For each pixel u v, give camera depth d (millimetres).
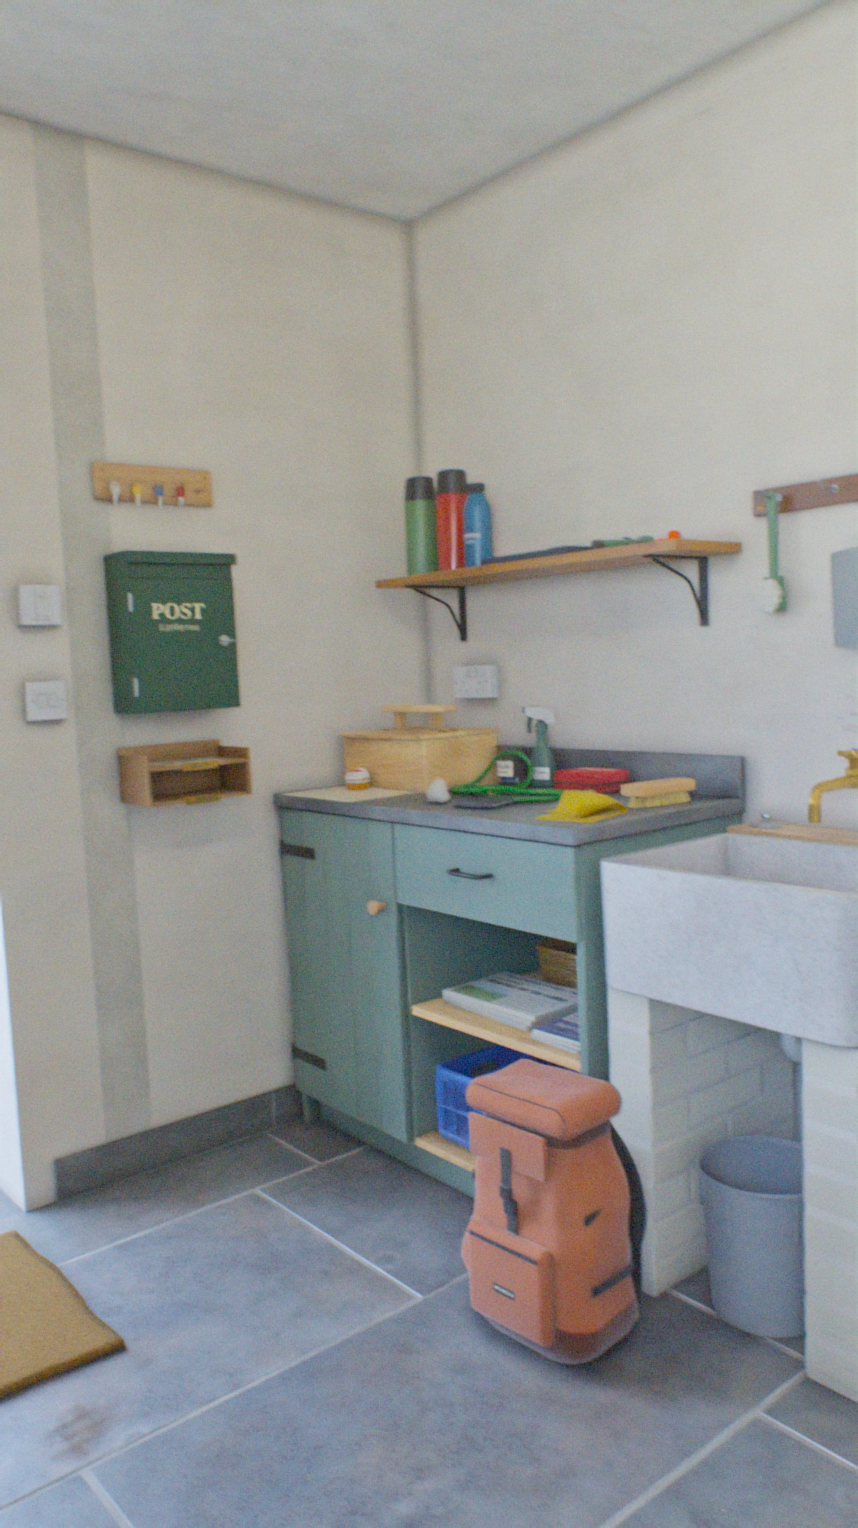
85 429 2536
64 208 2482
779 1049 2309
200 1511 1606
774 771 2355
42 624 2461
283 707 2903
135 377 2606
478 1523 1562
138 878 2669
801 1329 1952
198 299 2697
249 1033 2884
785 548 2286
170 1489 1652
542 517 2802
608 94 2415
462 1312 2068
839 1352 1793
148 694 2535
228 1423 1792
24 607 2434
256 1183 2624
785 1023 1789
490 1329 2012
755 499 2313
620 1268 1921
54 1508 1624
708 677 2462
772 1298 1939
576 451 2695
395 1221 2417
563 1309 1862
